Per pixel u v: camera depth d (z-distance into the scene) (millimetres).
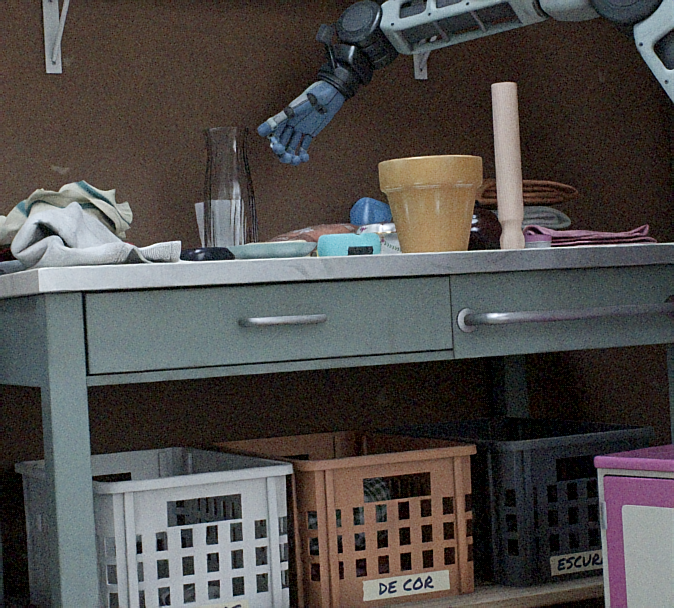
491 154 2700
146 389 2415
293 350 1914
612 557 1824
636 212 2829
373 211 2513
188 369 1861
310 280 1945
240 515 2120
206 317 1866
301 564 2031
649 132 2847
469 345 2029
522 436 2521
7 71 2337
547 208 2440
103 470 2271
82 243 1900
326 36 2244
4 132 2332
